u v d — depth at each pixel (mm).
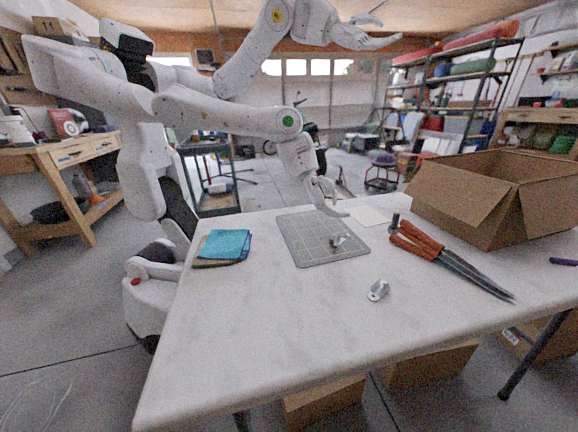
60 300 1414
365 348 358
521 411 834
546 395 875
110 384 968
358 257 567
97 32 3364
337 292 465
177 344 376
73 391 949
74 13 2904
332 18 539
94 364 1048
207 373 333
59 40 2191
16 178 1871
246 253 585
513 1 3388
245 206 2626
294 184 3275
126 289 1000
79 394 939
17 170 1565
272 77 4835
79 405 903
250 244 638
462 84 4994
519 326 979
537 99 3571
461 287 465
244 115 553
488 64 2785
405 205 833
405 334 377
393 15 3751
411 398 883
